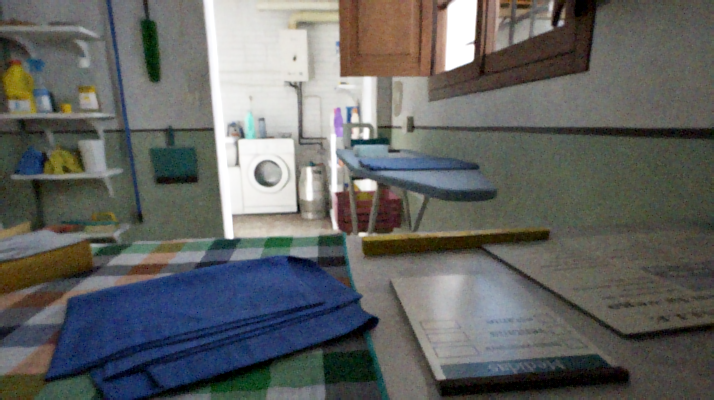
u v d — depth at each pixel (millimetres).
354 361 233
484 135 1196
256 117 4841
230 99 4751
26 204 2344
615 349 242
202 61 2268
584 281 337
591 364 218
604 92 704
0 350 244
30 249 355
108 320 268
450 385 202
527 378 206
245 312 277
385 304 309
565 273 356
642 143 628
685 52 548
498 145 1110
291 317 274
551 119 863
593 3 721
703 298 301
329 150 4421
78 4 2117
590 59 738
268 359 229
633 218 653
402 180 898
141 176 2388
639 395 201
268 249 439
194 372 215
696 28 530
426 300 302
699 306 288
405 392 206
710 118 518
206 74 2288
